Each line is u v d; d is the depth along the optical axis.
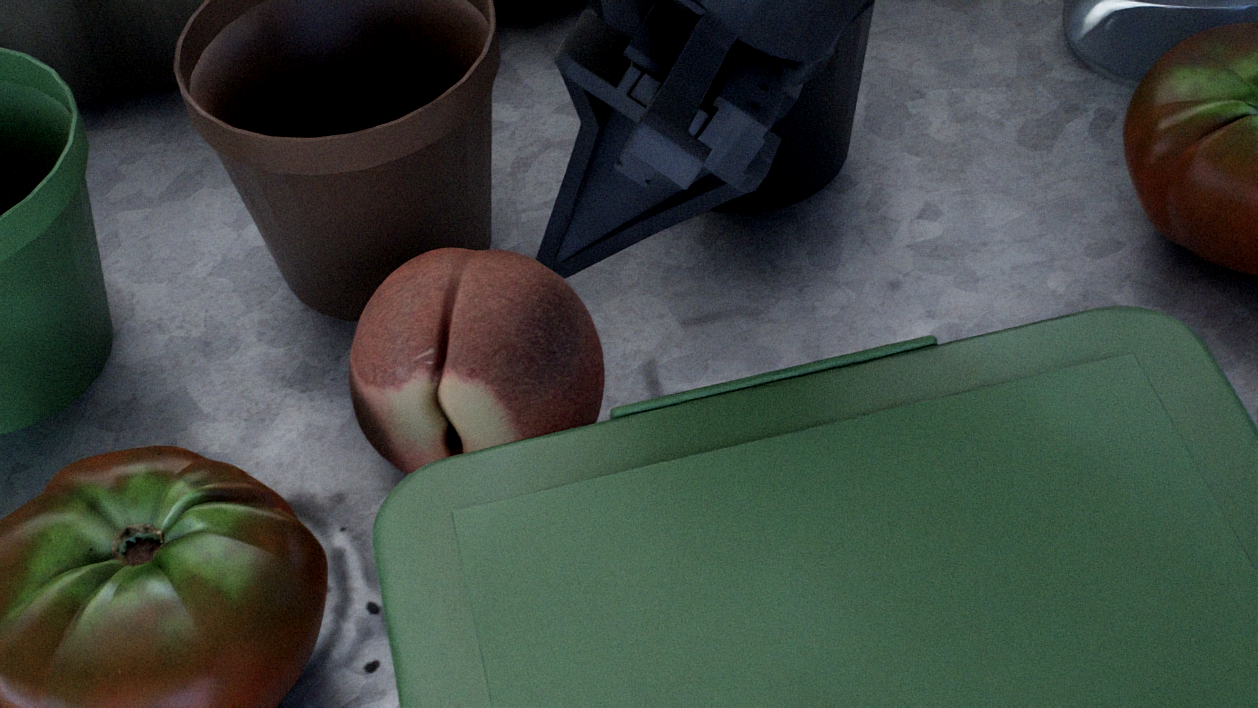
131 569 0.528
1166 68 0.626
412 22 0.662
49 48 0.728
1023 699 0.422
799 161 0.661
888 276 0.650
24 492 0.618
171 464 0.545
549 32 0.756
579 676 0.435
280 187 0.605
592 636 0.443
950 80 0.715
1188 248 0.632
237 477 0.541
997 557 0.448
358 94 0.683
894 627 0.437
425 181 0.611
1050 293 0.638
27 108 0.635
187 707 0.503
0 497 0.617
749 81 0.503
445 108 0.593
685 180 0.451
